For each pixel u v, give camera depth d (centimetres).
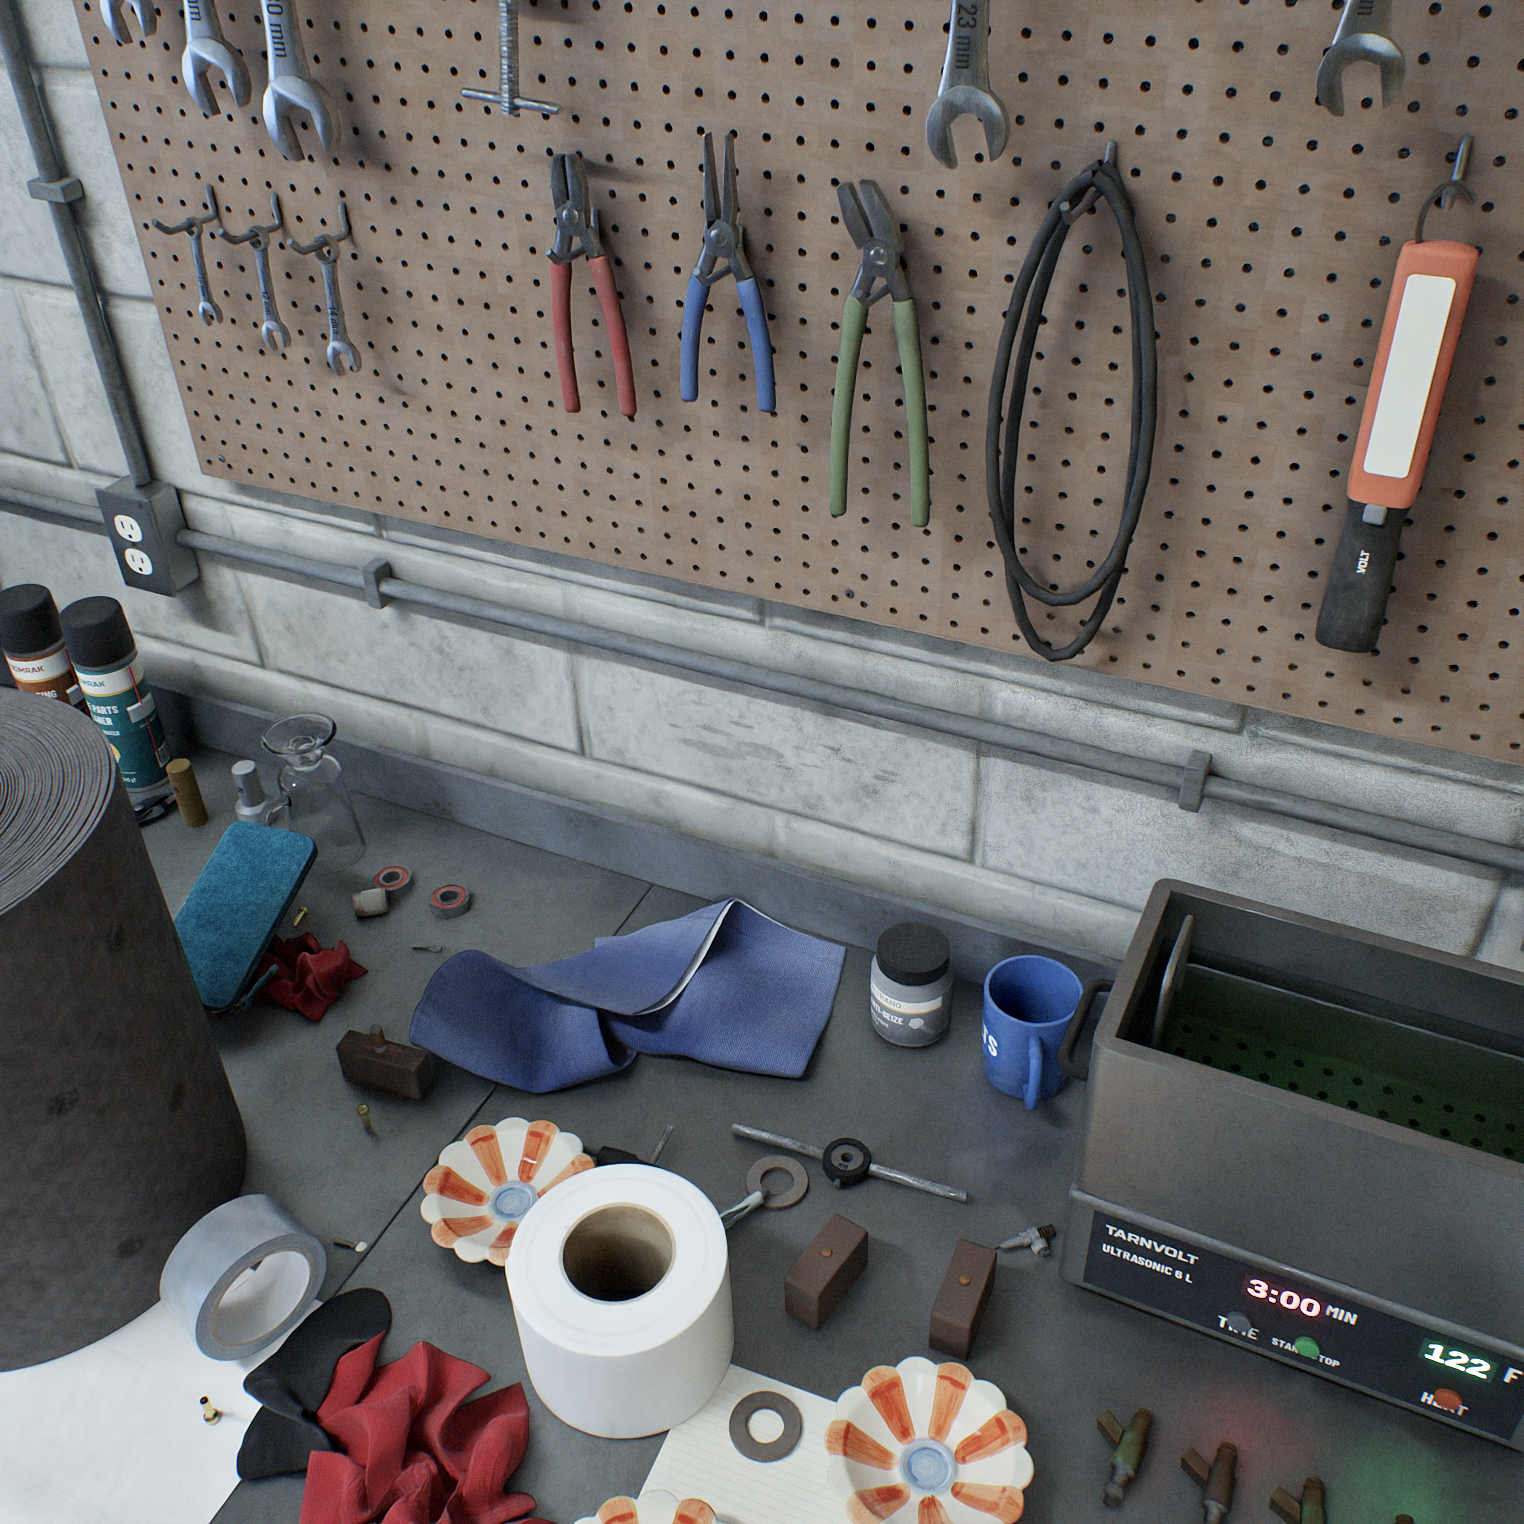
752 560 125.6
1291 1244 100.6
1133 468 103.5
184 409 146.0
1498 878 114.0
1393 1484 102.1
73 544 169.9
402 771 160.8
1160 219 96.0
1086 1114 102.9
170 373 147.4
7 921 94.0
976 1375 109.5
